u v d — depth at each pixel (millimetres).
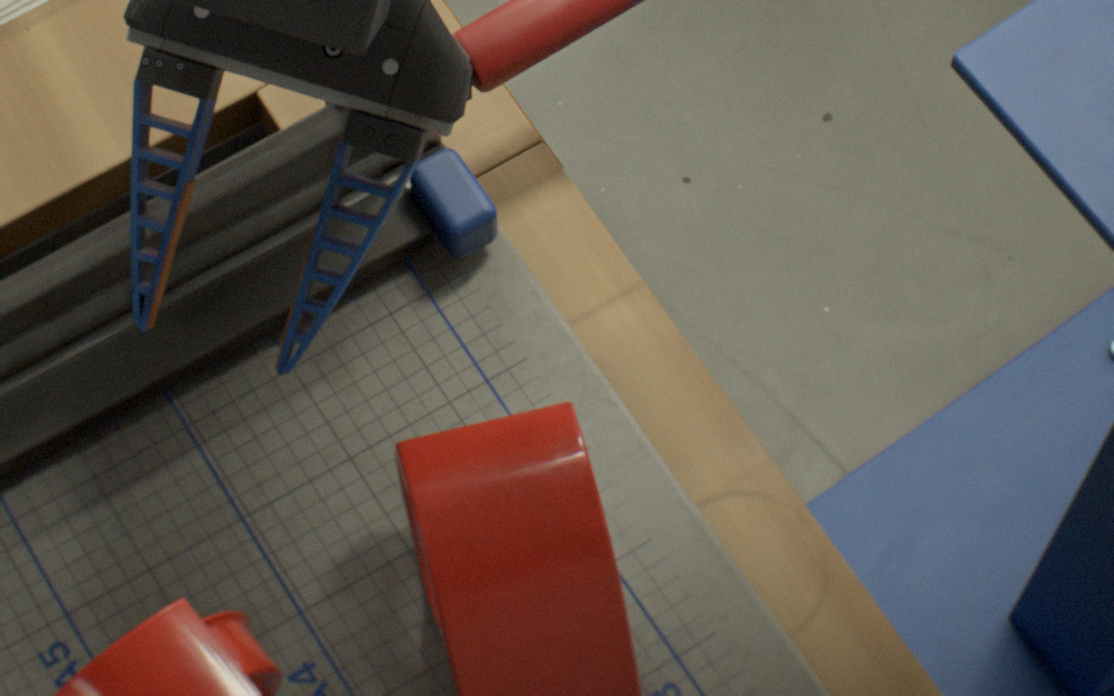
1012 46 1260
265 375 1100
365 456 1079
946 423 2041
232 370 1101
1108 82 1248
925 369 2081
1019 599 1909
